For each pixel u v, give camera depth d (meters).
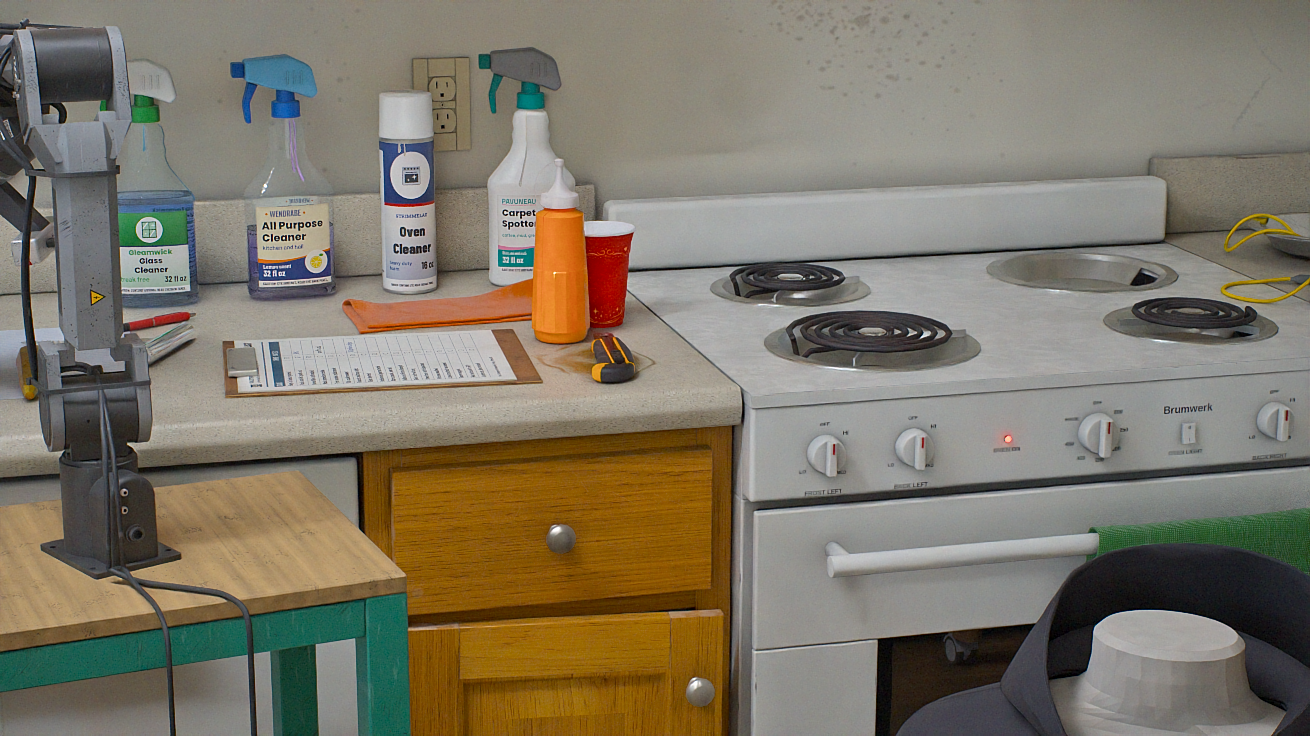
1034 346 2.526
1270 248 3.040
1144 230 3.057
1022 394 2.407
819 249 2.945
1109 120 3.088
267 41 2.779
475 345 2.505
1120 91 3.082
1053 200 3.012
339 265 2.847
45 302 2.719
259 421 2.231
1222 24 3.096
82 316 1.893
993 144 3.053
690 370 2.422
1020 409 2.411
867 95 2.991
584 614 2.400
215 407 2.279
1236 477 2.483
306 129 2.816
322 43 2.796
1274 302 2.735
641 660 2.384
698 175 2.959
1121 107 3.088
